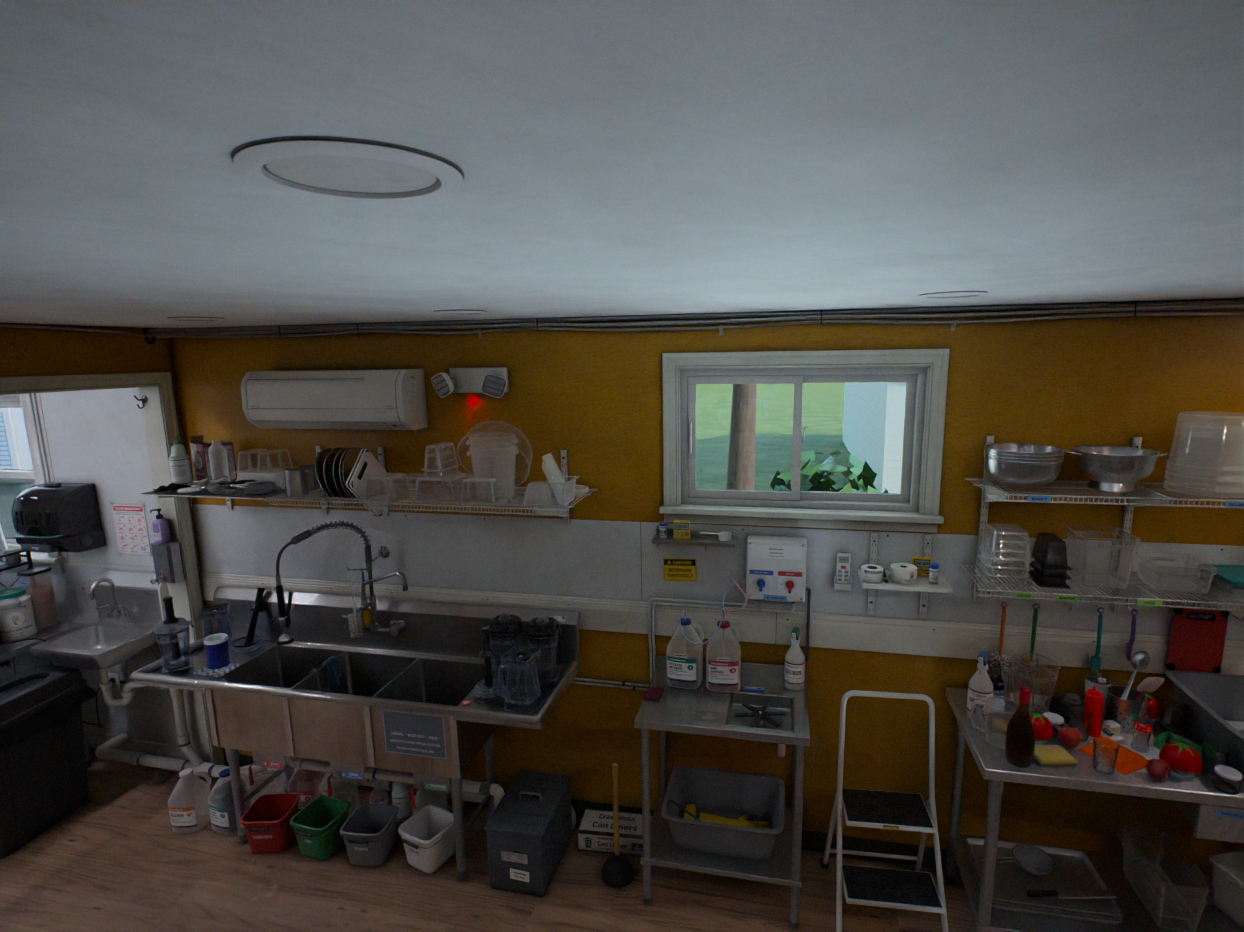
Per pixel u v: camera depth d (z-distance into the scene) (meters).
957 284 1.704
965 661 2.809
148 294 1.639
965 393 2.625
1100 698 2.411
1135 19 0.337
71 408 3.597
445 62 0.374
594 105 0.442
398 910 2.811
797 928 2.693
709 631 3.012
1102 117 0.481
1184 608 2.551
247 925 2.748
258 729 3.026
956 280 1.604
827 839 2.912
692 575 2.998
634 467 2.972
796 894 2.659
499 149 0.533
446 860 3.075
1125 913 2.454
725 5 0.318
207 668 3.187
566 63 0.378
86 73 0.381
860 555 2.822
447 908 2.817
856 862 3.035
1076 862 2.661
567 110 0.451
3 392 2.667
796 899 2.663
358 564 3.374
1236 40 0.362
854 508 2.830
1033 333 2.536
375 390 2.958
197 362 3.372
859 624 2.861
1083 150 0.560
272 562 3.486
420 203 0.716
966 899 2.822
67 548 3.513
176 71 0.381
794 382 2.804
